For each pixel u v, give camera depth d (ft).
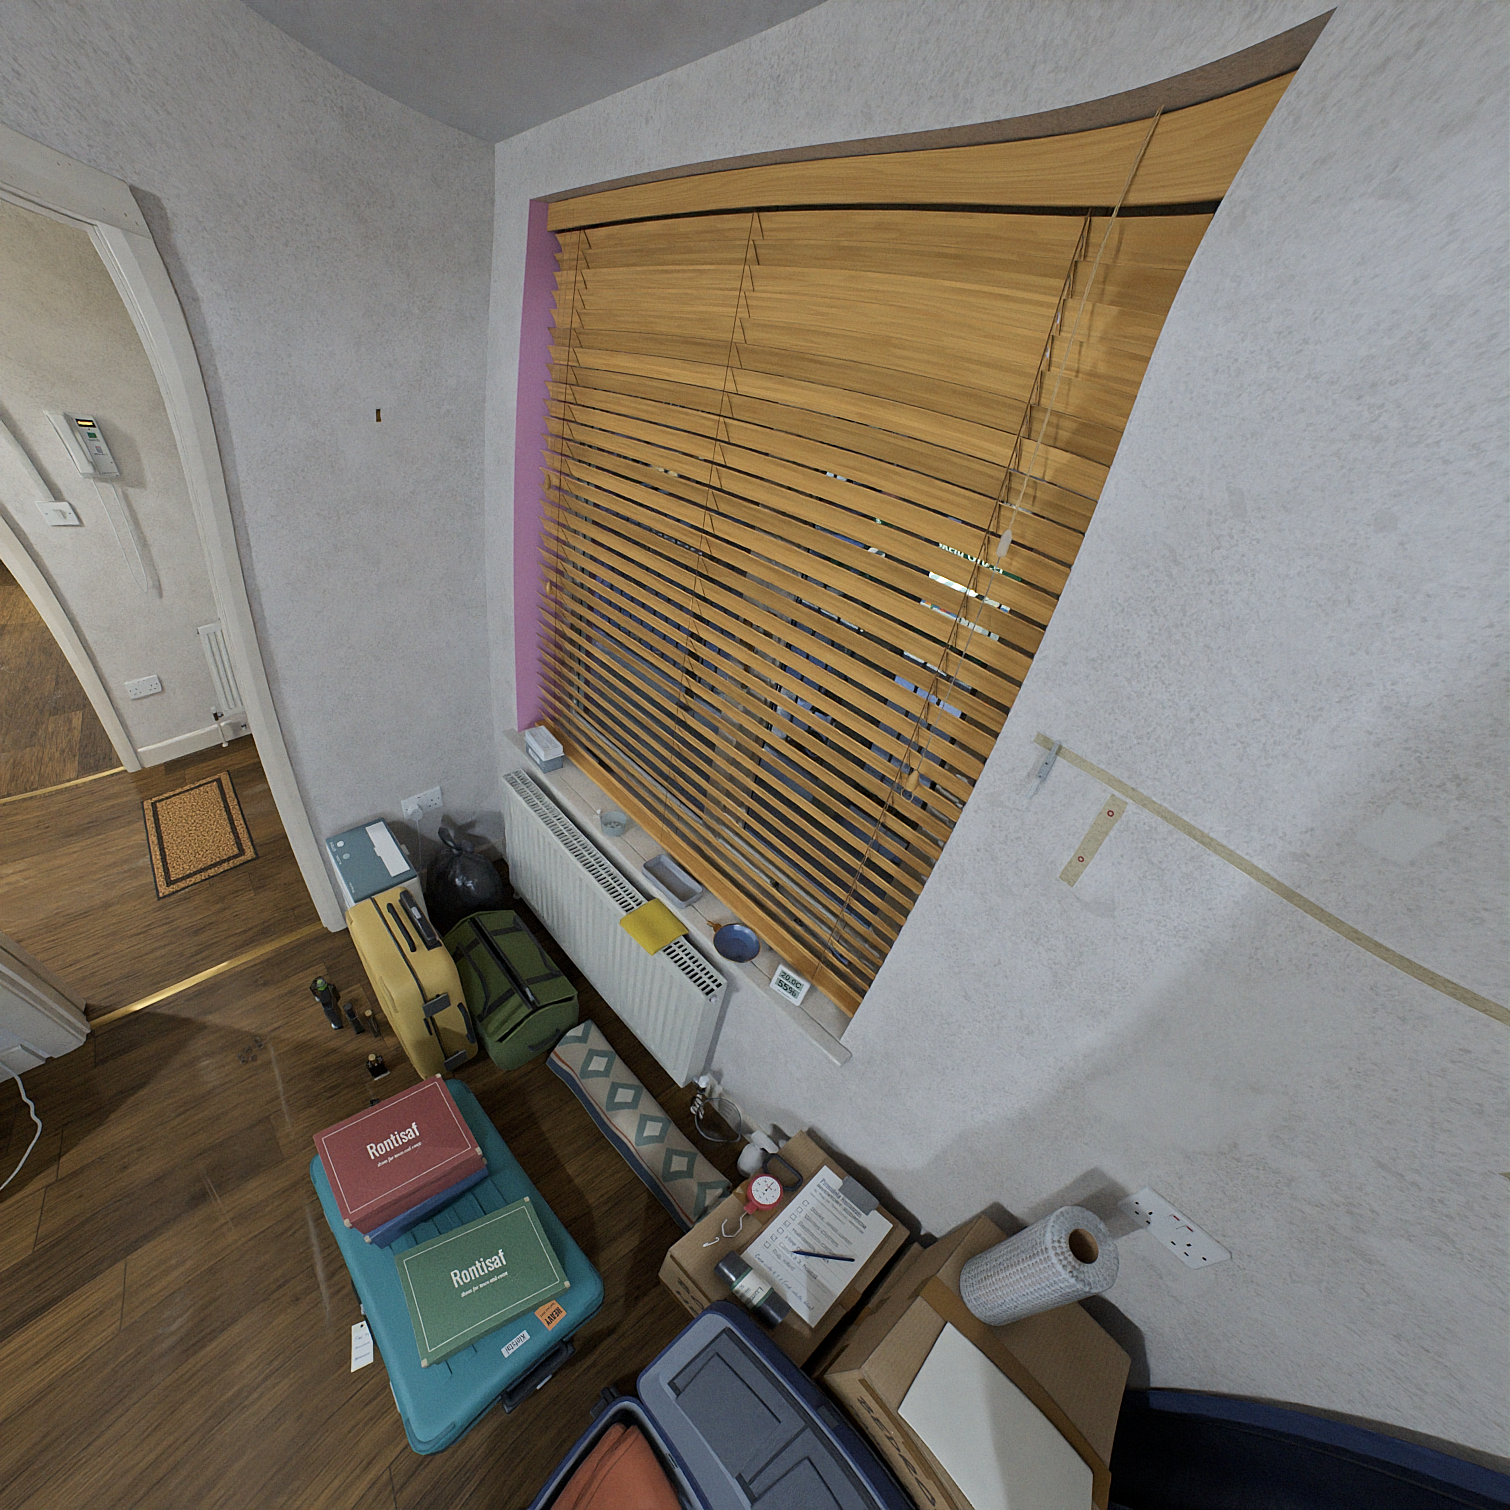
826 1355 3.293
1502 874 1.432
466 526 5.392
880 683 3.254
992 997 3.033
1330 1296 2.108
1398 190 1.232
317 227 3.249
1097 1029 2.615
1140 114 1.529
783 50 2.063
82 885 6.169
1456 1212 1.751
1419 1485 2.098
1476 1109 1.628
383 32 2.602
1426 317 1.246
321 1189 3.810
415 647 5.686
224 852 7.086
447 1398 3.028
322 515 4.390
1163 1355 2.812
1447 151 1.194
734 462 3.478
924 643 2.953
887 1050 3.769
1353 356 1.327
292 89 2.921
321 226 3.259
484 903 6.595
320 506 4.338
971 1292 2.906
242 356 3.359
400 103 3.197
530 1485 3.274
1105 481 2.109
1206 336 1.519
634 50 2.345
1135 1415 3.046
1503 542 1.266
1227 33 1.332
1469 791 1.424
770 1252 3.744
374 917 4.798
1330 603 1.527
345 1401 3.418
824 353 2.810
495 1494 3.227
